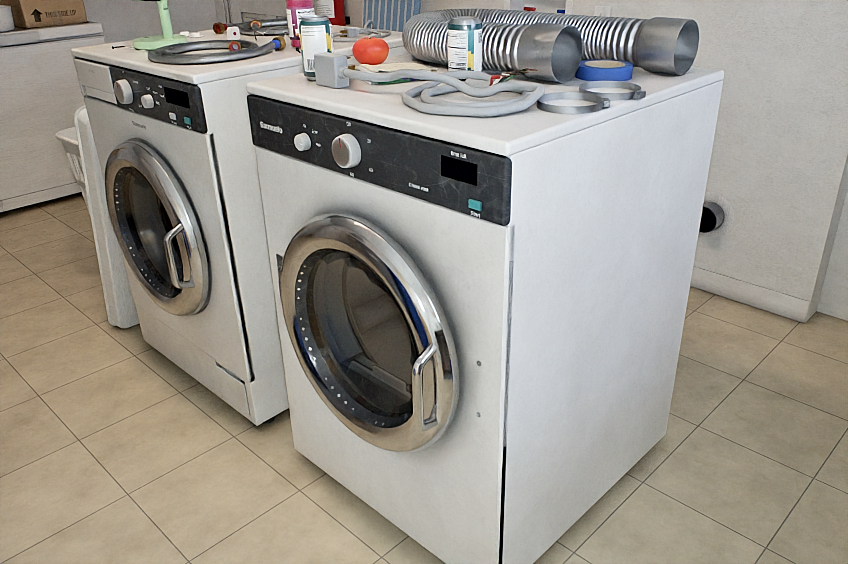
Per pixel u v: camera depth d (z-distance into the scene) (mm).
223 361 1969
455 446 1358
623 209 1332
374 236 1262
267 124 1435
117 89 1779
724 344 2350
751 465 1828
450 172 1112
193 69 1601
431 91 1288
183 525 1680
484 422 1271
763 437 1925
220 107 1604
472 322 1204
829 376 2175
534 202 1109
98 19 4134
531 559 1508
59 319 2585
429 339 1223
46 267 2988
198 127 1596
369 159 1243
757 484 1766
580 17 1548
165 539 1642
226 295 1808
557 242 1195
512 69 1430
